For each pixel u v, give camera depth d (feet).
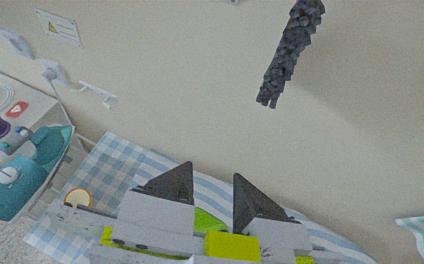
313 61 1.053
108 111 2.171
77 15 1.346
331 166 1.581
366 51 0.908
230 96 1.438
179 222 0.394
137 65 1.523
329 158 1.526
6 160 1.373
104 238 0.344
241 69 1.252
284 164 1.771
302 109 1.302
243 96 1.399
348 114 1.198
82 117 2.536
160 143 2.255
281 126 1.472
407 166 1.295
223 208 1.896
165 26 1.203
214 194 1.957
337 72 1.043
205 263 0.316
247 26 1.045
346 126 1.265
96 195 1.758
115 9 1.216
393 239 2.084
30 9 1.456
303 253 0.450
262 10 0.958
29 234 1.467
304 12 0.721
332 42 0.944
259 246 0.407
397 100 1.011
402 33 0.793
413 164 1.263
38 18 1.499
